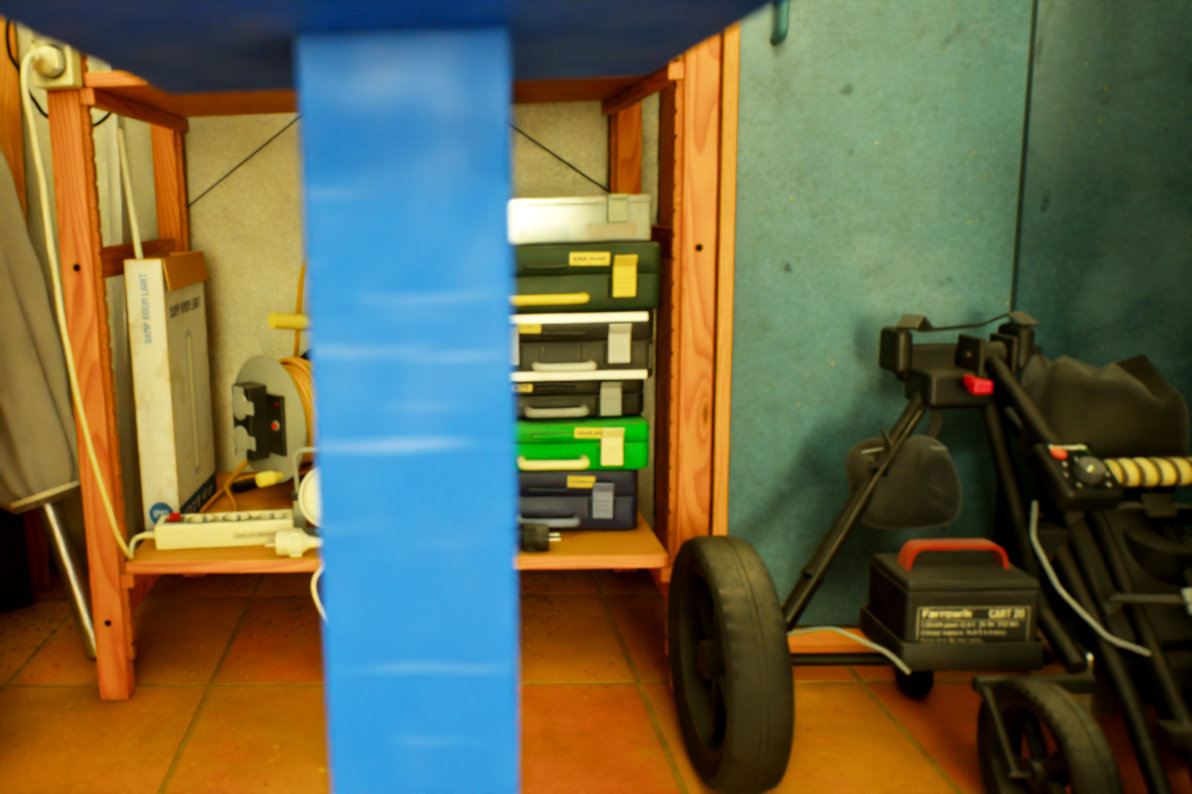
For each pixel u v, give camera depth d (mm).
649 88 1330
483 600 479
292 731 1305
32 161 1801
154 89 1308
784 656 1015
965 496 1412
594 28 452
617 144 1684
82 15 382
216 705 1381
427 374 461
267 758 1243
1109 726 1249
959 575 1069
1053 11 1313
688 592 1239
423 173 446
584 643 1532
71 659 1540
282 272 1810
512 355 459
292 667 1487
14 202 1578
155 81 582
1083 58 1321
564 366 1338
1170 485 1118
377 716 492
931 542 1096
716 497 1426
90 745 1288
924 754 1204
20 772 1232
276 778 1199
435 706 490
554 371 1341
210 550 1404
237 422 1562
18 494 1499
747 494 1430
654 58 559
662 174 1699
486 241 450
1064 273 1370
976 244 1352
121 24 403
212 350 1842
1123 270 1364
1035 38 1302
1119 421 1130
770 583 1063
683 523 1313
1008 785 1050
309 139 445
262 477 1519
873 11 1308
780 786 1147
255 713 1355
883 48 1315
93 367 1322
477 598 479
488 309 455
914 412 1217
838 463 1415
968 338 1213
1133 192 1346
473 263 452
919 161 1337
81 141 1272
